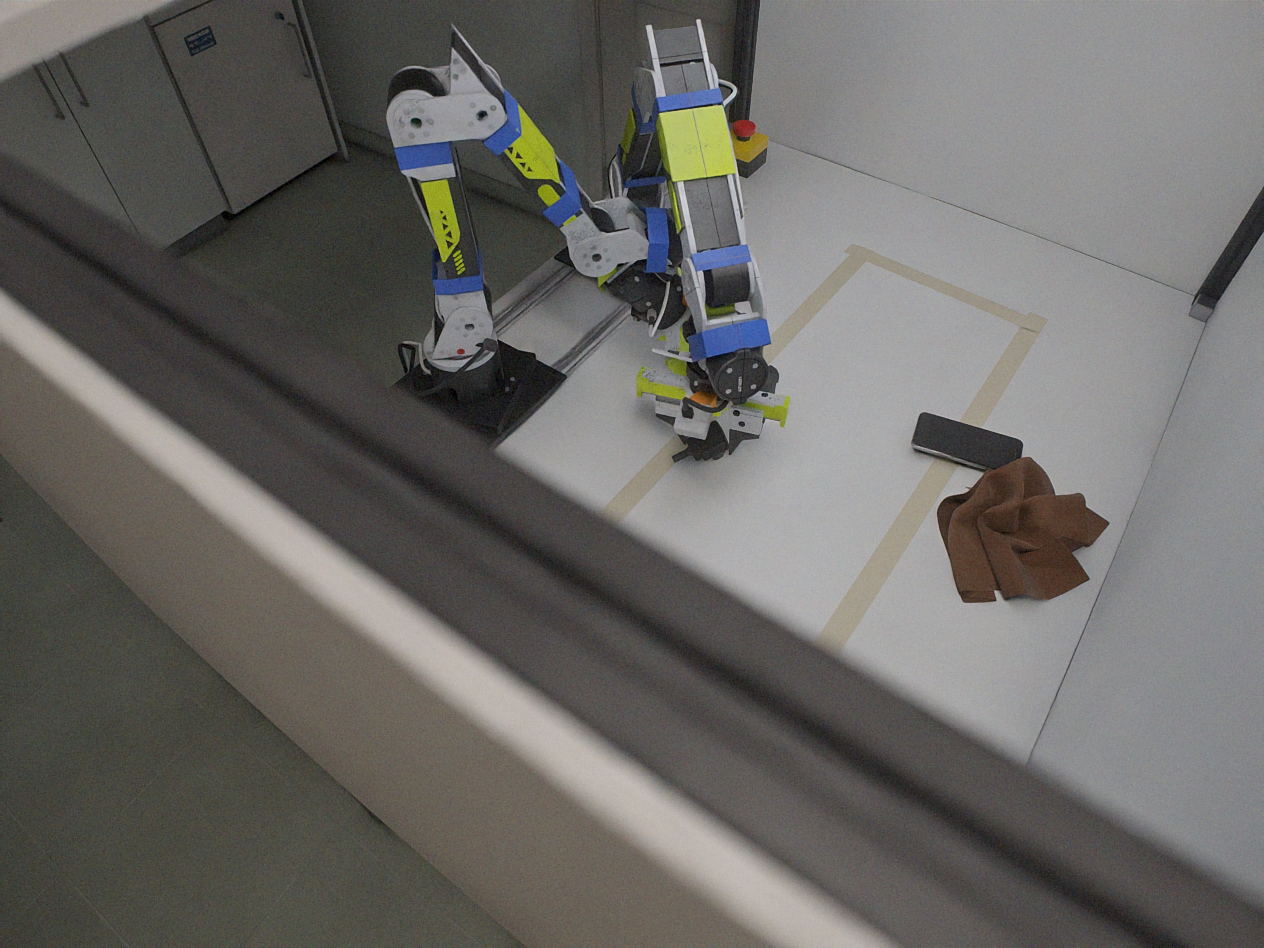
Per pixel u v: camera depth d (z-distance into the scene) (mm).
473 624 111
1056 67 1153
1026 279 1271
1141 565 785
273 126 2793
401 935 1472
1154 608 654
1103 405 1101
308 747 642
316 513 123
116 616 1893
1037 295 1246
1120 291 1252
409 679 118
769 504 1005
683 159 838
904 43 1264
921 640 888
